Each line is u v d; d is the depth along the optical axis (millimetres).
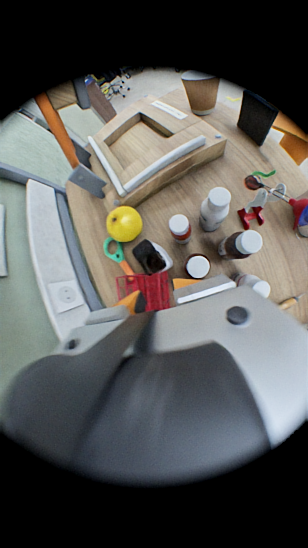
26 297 209
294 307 154
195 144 141
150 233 272
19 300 191
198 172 201
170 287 271
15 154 217
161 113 153
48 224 289
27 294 213
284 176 121
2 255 175
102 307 416
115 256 309
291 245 146
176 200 234
